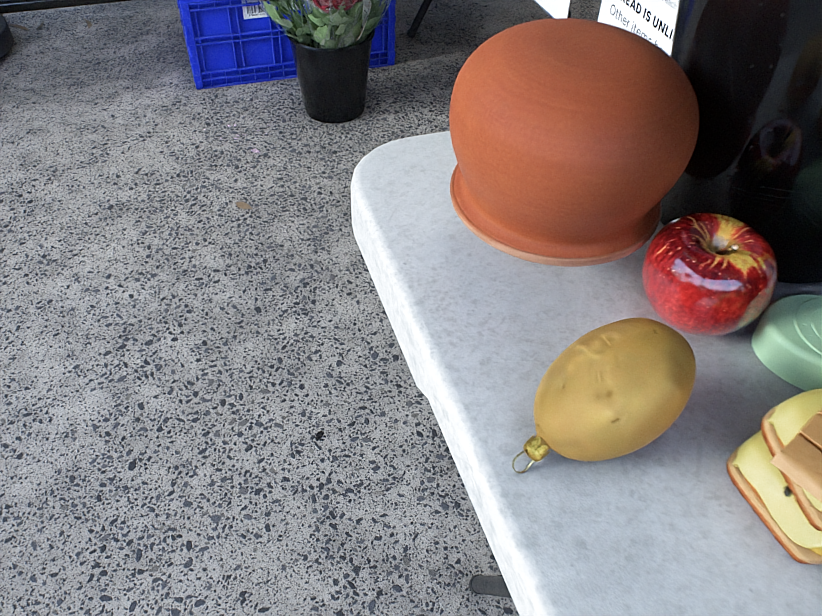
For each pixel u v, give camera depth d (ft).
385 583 3.669
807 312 1.503
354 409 4.422
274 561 3.733
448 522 3.914
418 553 3.786
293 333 4.846
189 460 4.138
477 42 7.926
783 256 1.632
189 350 4.716
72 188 5.890
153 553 3.745
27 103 6.784
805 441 1.132
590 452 1.261
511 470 1.322
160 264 5.284
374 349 4.766
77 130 6.488
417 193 1.903
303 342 4.792
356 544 3.811
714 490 1.305
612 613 1.145
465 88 1.466
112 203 5.768
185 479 4.052
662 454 1.356
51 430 4.254
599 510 1.271
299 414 4.384
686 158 1.443
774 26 1.319
